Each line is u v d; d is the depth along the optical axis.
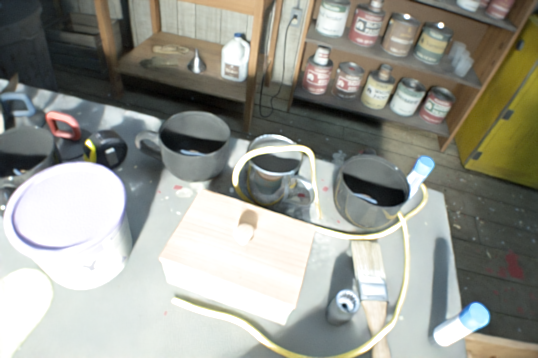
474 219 1.761
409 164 1.996
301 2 2.005
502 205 1.870
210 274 0.354
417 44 1.851
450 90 2.158
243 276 0.358
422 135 2.238
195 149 0.558
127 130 0.587
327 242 0.485
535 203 1.931
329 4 1.744
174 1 2.167
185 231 0.386
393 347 0.391
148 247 0.437
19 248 0.302
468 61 1.980
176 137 0.535
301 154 0.468
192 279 0.376
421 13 1.863
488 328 1.322
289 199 0.489
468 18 1.811
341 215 0.491
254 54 1.604
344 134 2.107
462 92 2.001
